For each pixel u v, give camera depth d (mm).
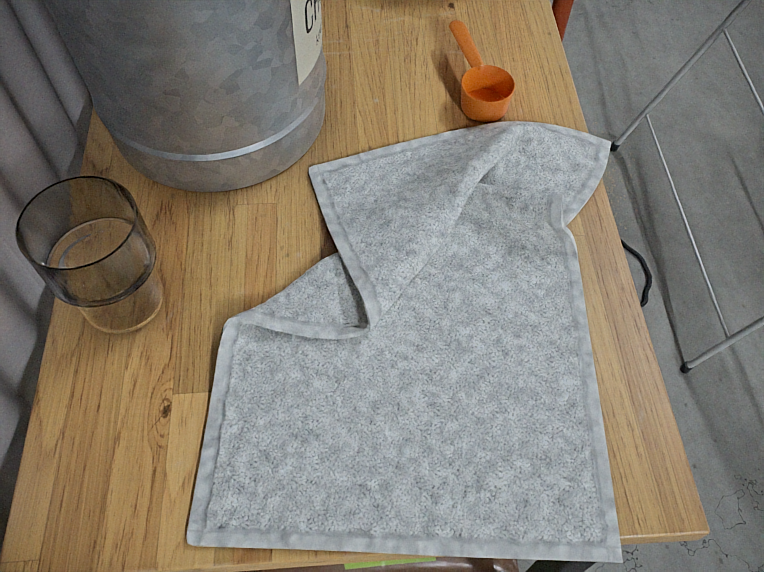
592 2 2064
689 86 1884
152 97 563
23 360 613
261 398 554
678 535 508
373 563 1122
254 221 650
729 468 1344
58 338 586
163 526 507
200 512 508
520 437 539
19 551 499
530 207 611
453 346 579
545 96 737
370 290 580
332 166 680
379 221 626
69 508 514
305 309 591
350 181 671
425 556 513
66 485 523
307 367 569
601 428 543
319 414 548
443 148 691
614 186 1704
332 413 548
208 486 518
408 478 522
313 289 602
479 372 567
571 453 533
